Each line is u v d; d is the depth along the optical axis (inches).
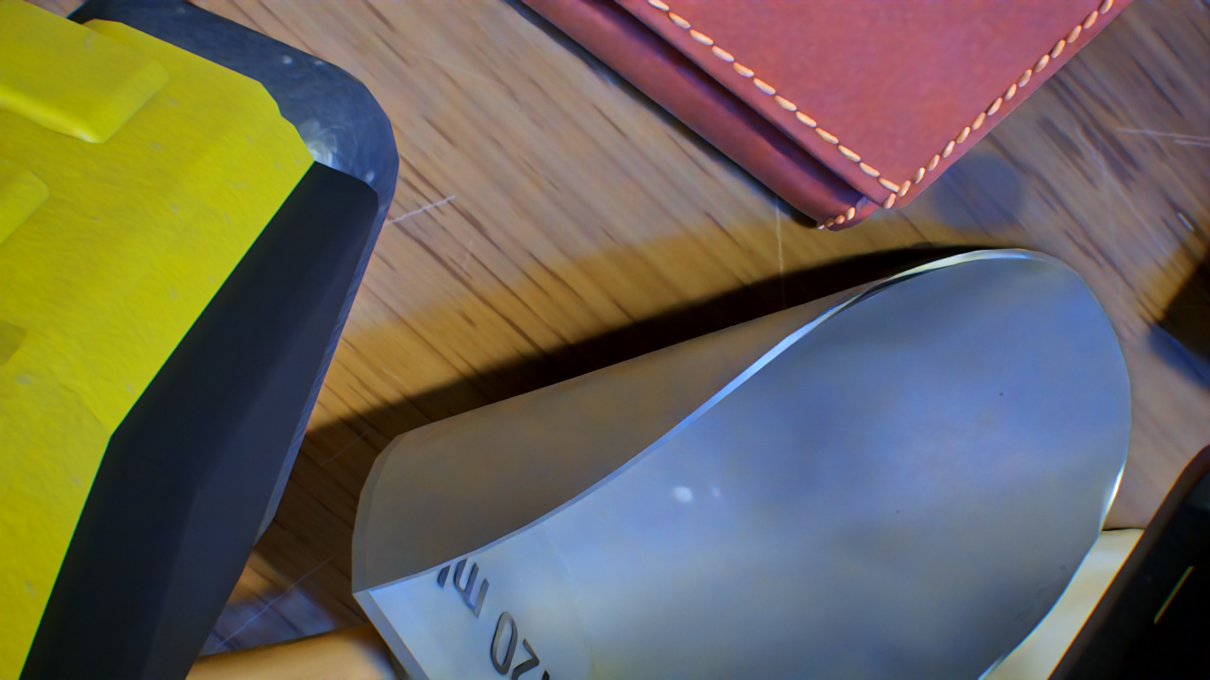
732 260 9.98
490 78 9.60
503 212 10.04
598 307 10.28
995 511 10.37
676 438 10.64
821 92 8.65
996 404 10.17
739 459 10.65
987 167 9.43
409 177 10.01
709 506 10.88
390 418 10.95
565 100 9.60
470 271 10.28
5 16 2.49
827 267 9.91
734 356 9.01
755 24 8.51
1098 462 10.16
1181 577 3.03
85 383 1.97
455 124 9.78
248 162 2.52
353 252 2.60
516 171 9.88
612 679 11.17
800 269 9.94
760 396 10.38
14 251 2.08
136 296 2.14
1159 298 9.68
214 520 2.25
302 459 11.23
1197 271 9.56
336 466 11.22
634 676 11.11
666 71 9.04
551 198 9.94
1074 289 9.69
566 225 10.02
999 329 9.90
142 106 2.48
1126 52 8.95
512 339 10.49
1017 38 8.28
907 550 10.56
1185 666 2.90
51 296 2.04
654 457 10.74
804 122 8.75
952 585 10.41
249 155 2.53
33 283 2.04
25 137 2.30
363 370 10.78
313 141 2.68
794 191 9.37
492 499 9.12
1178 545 3.04
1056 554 10.19
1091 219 9.49
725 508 10.86
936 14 8.28
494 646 10.20
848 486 10.64
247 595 11.95
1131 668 3.04
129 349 2.07
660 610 11.14
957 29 8.31
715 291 10.10
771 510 10.81
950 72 8.45
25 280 2.04
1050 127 9.25
